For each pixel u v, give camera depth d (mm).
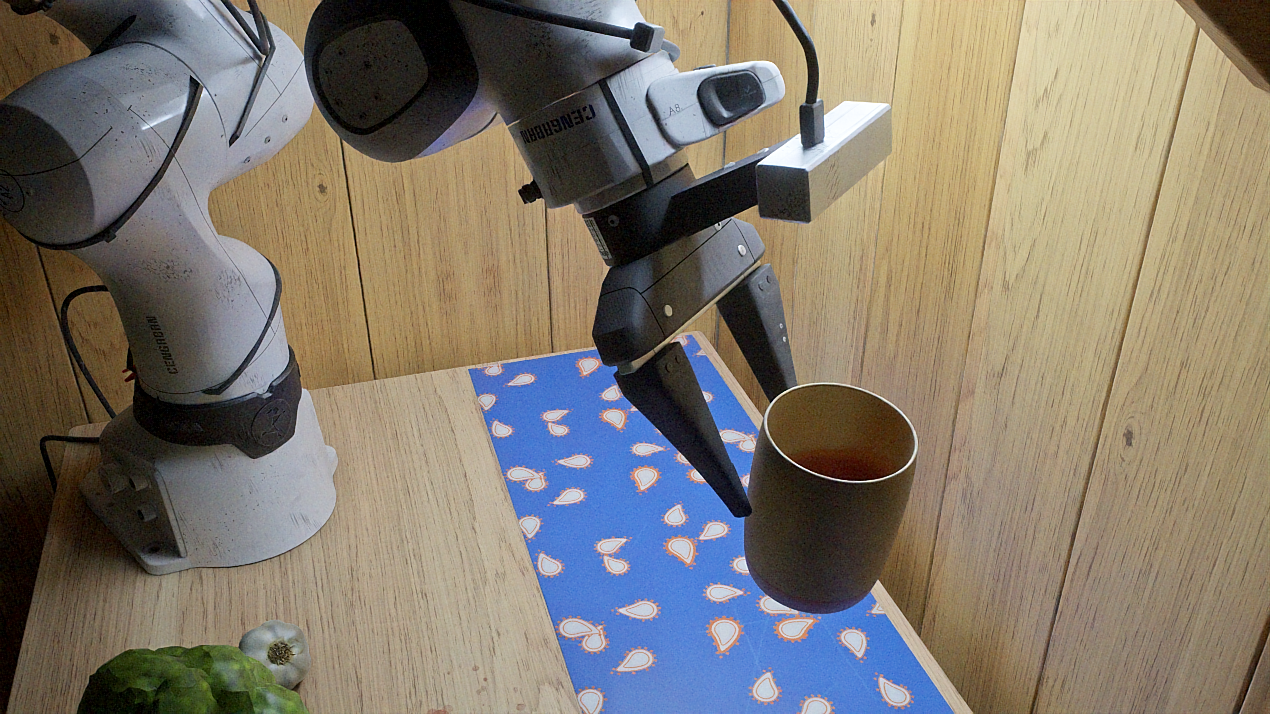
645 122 537
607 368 1139
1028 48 646
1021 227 679
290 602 854
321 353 1129
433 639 821
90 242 704
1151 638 620
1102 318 619
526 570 884
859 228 884
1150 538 608
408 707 767
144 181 708
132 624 836
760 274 624
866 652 806
